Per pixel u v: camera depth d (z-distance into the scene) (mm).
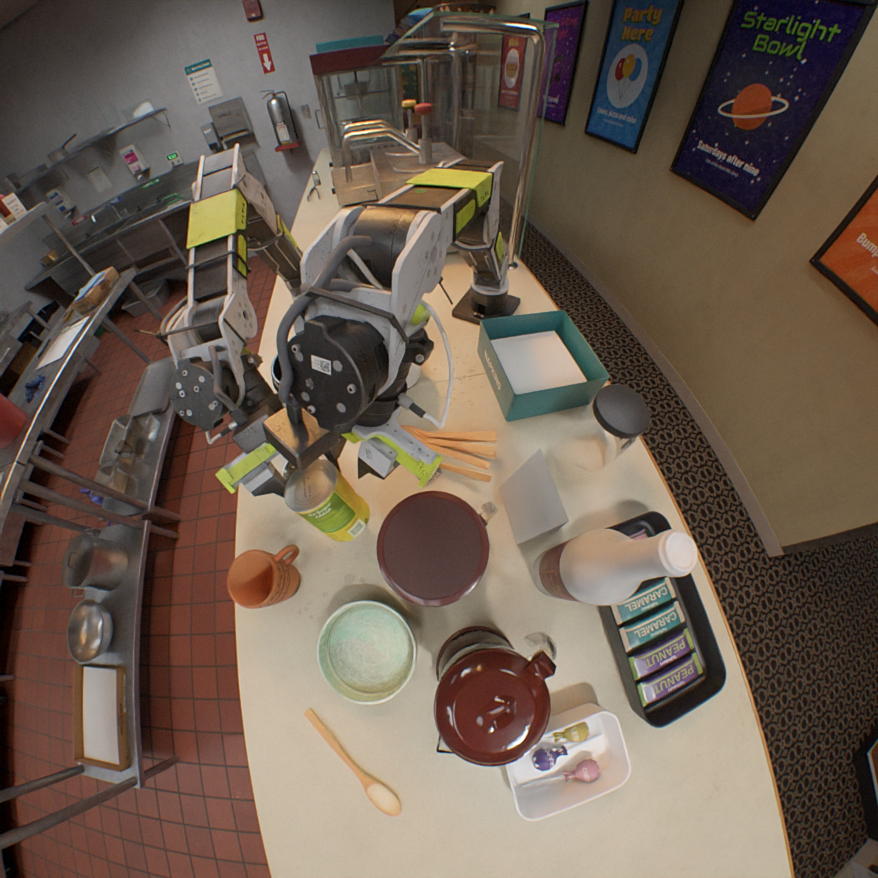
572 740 278
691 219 1220
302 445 190
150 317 2377
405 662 351
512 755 192
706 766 243
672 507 453
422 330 226
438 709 219
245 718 308
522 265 830
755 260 967
